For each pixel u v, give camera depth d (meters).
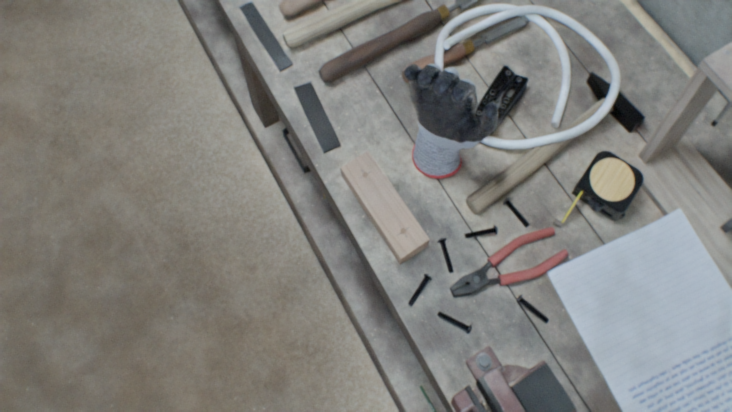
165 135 2.049
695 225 0.954
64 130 2.052
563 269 0.936
